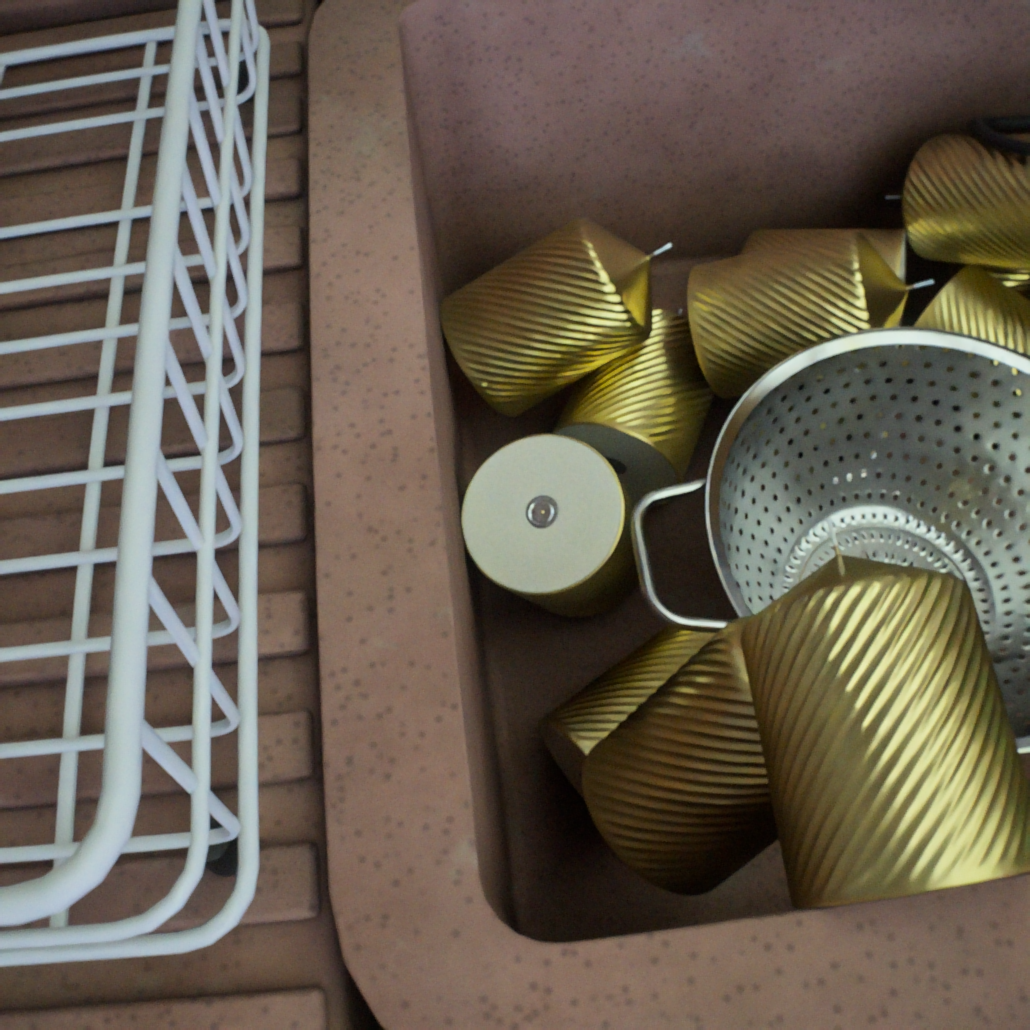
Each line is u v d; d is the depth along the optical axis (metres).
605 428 0.486
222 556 0.333
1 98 0.444
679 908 0.443
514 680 0.498
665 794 0.339
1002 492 0.483
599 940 0.255
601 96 0.504
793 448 0.488
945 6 0.472
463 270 0.603
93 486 0.319
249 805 0.263
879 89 0.515
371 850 0.268
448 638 0.296
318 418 0.335
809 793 0.261
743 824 0.332
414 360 0.345
